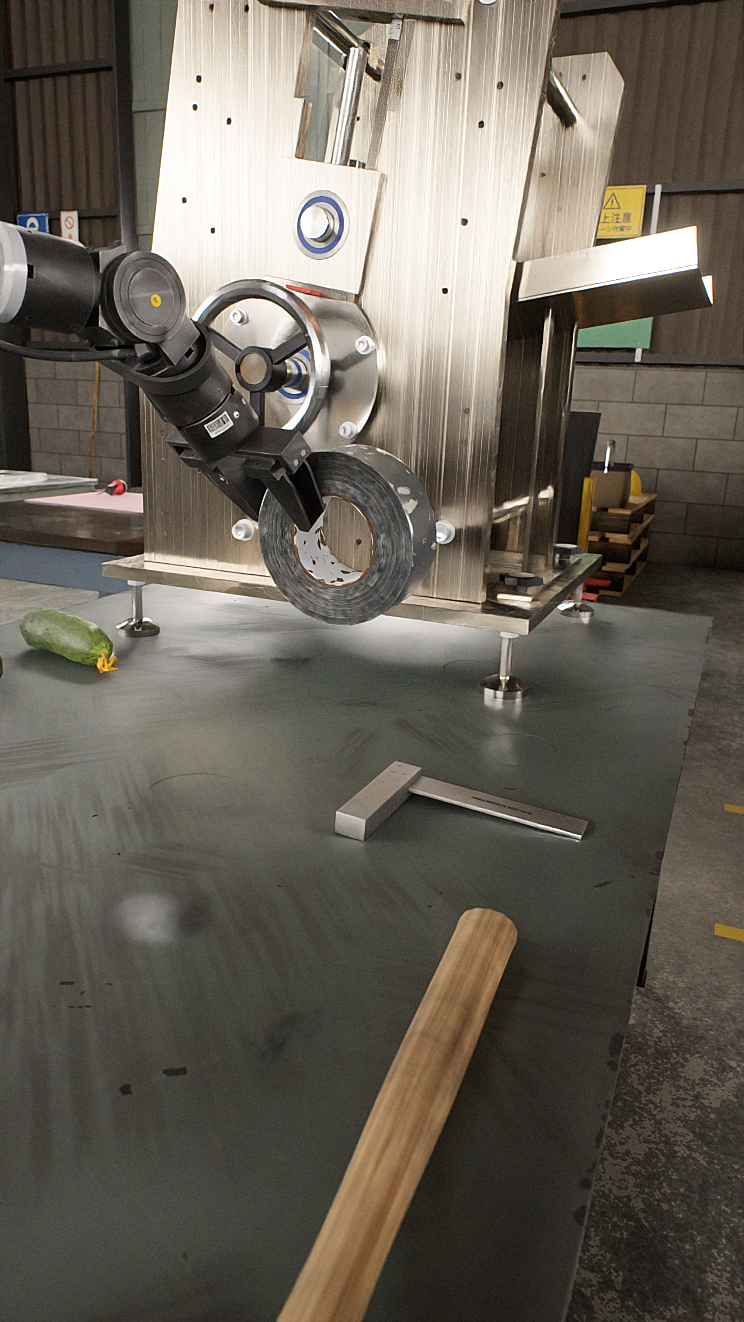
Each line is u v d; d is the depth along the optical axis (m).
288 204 0.908
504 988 0.459
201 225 0.960
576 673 1.017
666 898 1.736
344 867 0.571
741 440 5.336
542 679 0.989
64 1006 0.431
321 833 0.614
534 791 0.697
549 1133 0.368
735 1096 1.236
